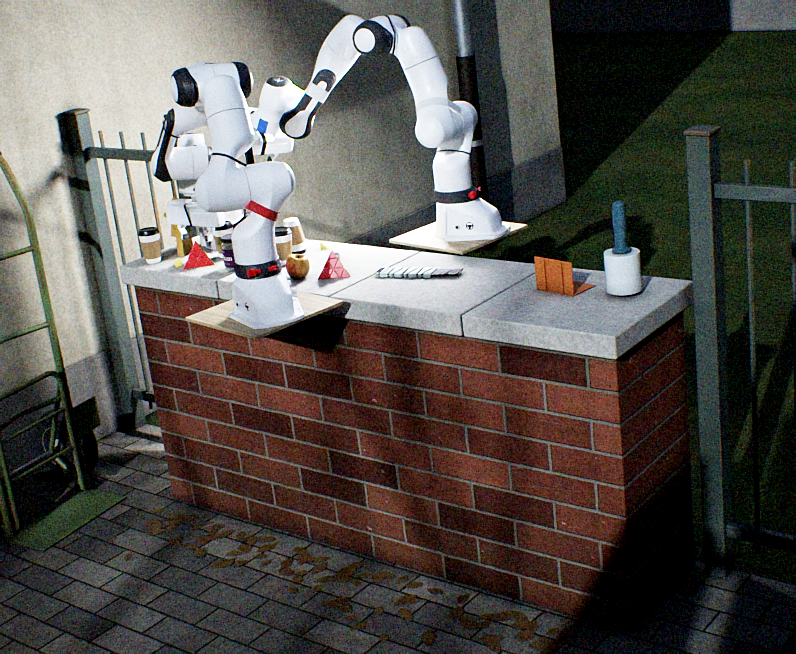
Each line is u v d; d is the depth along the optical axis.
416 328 3.271
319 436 3.671
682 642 3.121
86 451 4.325
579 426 3.084
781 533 3.256
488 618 3.317
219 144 3.224
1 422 4.383
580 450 3.105
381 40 3.664
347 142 5.706
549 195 7.091
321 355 3.561
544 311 3.120
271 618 3.438
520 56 6.745
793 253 2.989
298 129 3.891
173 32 4.841
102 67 4.592
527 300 3.212
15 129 4.327
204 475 4.065
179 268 3.850
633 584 3.155
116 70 4.644
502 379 3.187
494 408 3.232
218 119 3.232
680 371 3.245
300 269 3.581
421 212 6.172
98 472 4.459
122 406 4.798
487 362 3.200
